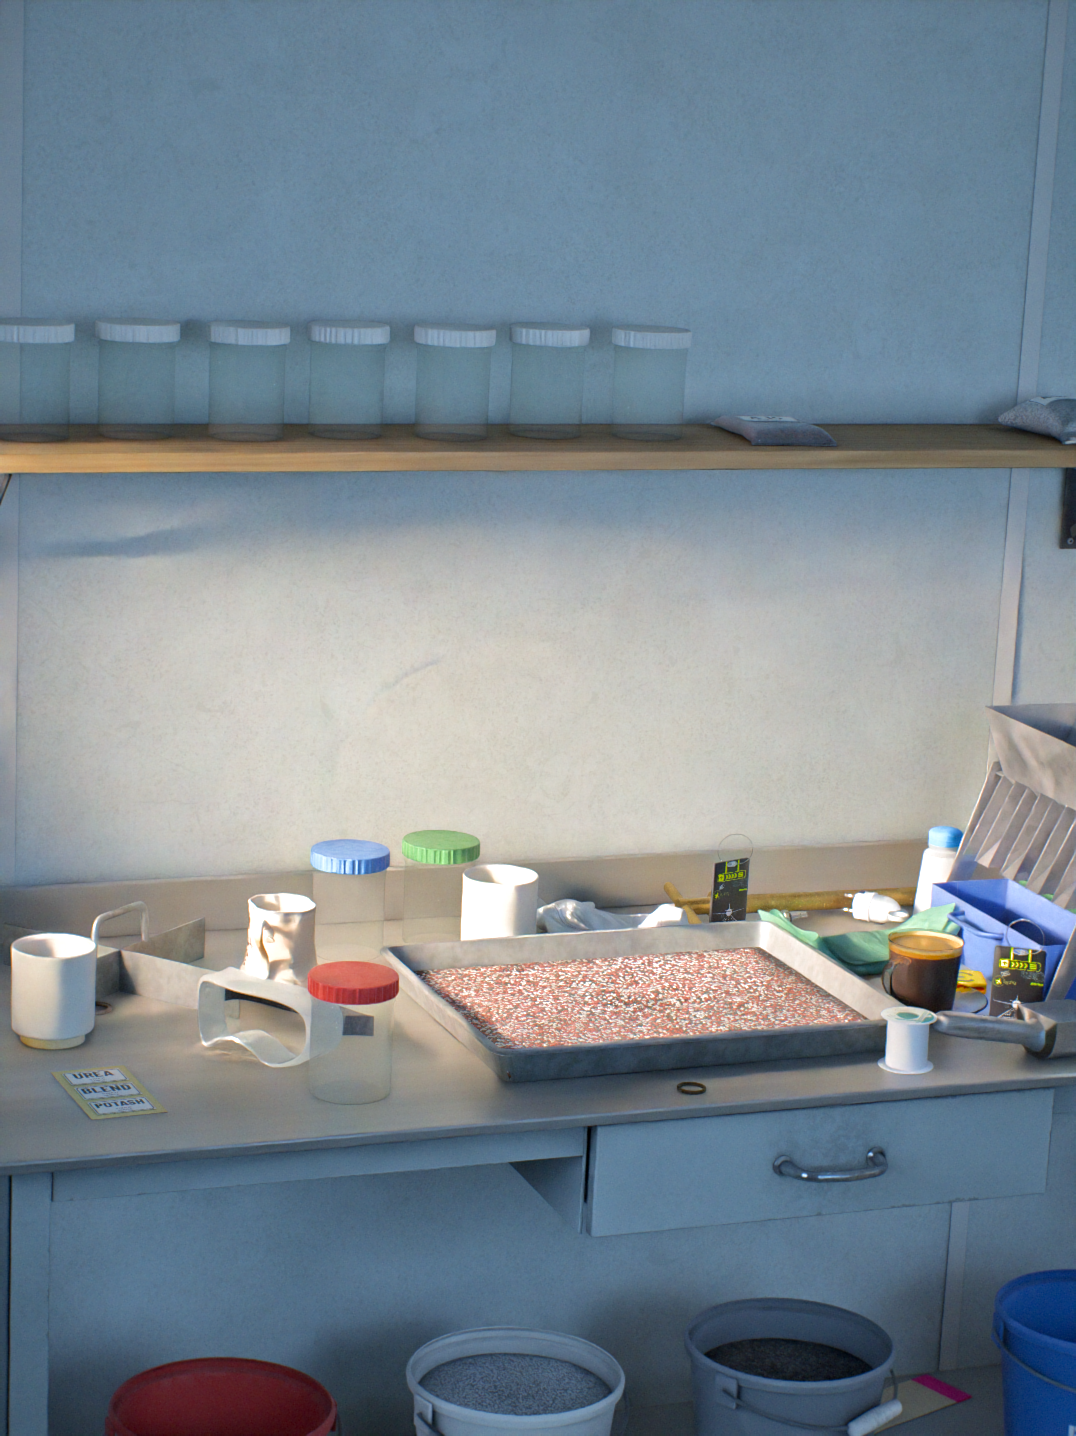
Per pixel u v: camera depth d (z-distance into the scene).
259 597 3.401
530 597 3.514
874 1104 3.053
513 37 3.362
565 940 3.363
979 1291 3.941
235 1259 3.567
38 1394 2.823
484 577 3.489
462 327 3.285
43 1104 2.887
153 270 3.280
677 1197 2.998
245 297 3.321
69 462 3.066
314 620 3.429
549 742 3.562
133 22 3.215
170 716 3.396
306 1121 2.876
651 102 3.433
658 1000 3.240
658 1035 3.133
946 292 3.612
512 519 3.485
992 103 3.579
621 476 3.520
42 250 3.234
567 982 3.281
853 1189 3.066
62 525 3.306
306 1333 3.620
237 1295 3.578
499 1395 3.322
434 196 3.370
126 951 3.213
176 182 3.268
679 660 3.597
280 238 3.320
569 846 3.600
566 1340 3.420
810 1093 3.019
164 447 3.135
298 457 3.147
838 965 3.300
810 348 3.567
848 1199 3.067
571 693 3.558
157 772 3.405
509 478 3.473
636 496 3.532
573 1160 2.995
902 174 3.559
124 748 3.385
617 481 3.520
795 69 3.485
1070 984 3.310
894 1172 3.078
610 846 3.619
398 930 3.488
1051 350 3.678
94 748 3.373
